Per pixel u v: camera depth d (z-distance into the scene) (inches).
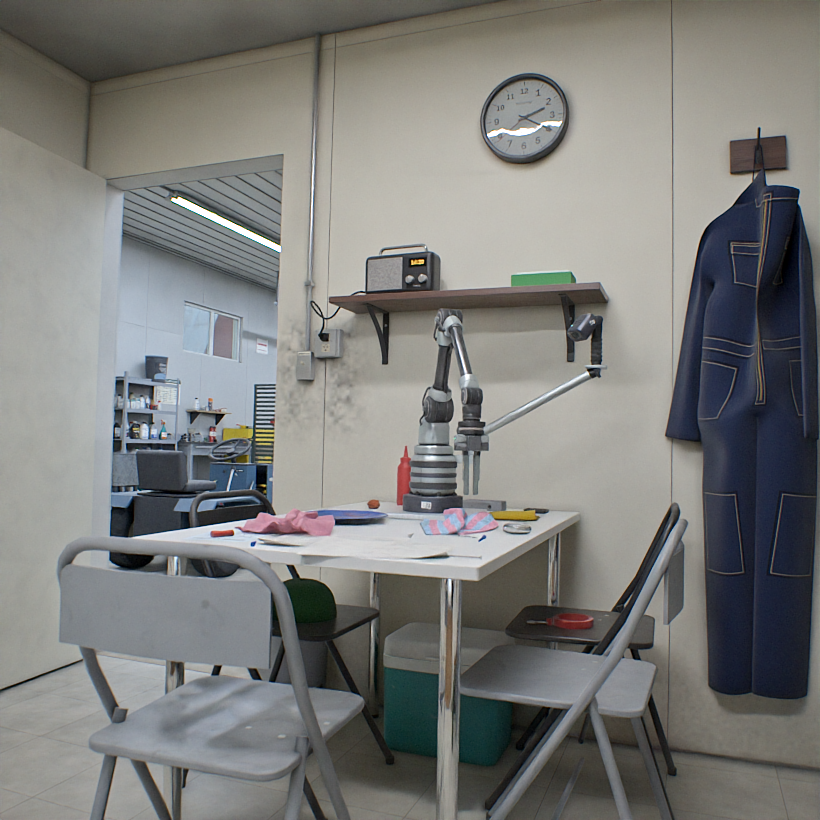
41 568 111.64
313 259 110.03
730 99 90.54
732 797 77.50
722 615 83.78
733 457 82.04
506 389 98.85
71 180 116.77
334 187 109.38
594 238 95.68
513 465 98.03
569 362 96.08
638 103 94.46
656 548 71.11
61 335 115.31
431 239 103.60
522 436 97.79
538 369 97.46
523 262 98.83
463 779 81.20
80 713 97.41
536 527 75.17
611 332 94.38
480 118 100.02
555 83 96.54
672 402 90.85
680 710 89.32
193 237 382.10
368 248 106.95
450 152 103.21
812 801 76.53
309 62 111.94
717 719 87.81
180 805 60.82
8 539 105.59
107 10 105.09
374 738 92.19
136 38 112.67
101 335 126.41
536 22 99.71
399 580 102.90
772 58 89.01
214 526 69.66
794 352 83.49
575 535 94.78
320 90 111.02
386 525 74.09
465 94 102.83
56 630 114.59
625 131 94.89
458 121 103.01
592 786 79.93
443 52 104.29
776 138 87.77
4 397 104.77
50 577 113.41
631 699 55.75
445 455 83.89
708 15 91.87
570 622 77.45
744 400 82.63
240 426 470.69
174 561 61.06
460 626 52.91
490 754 84.77
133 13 105.86
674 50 93.16
